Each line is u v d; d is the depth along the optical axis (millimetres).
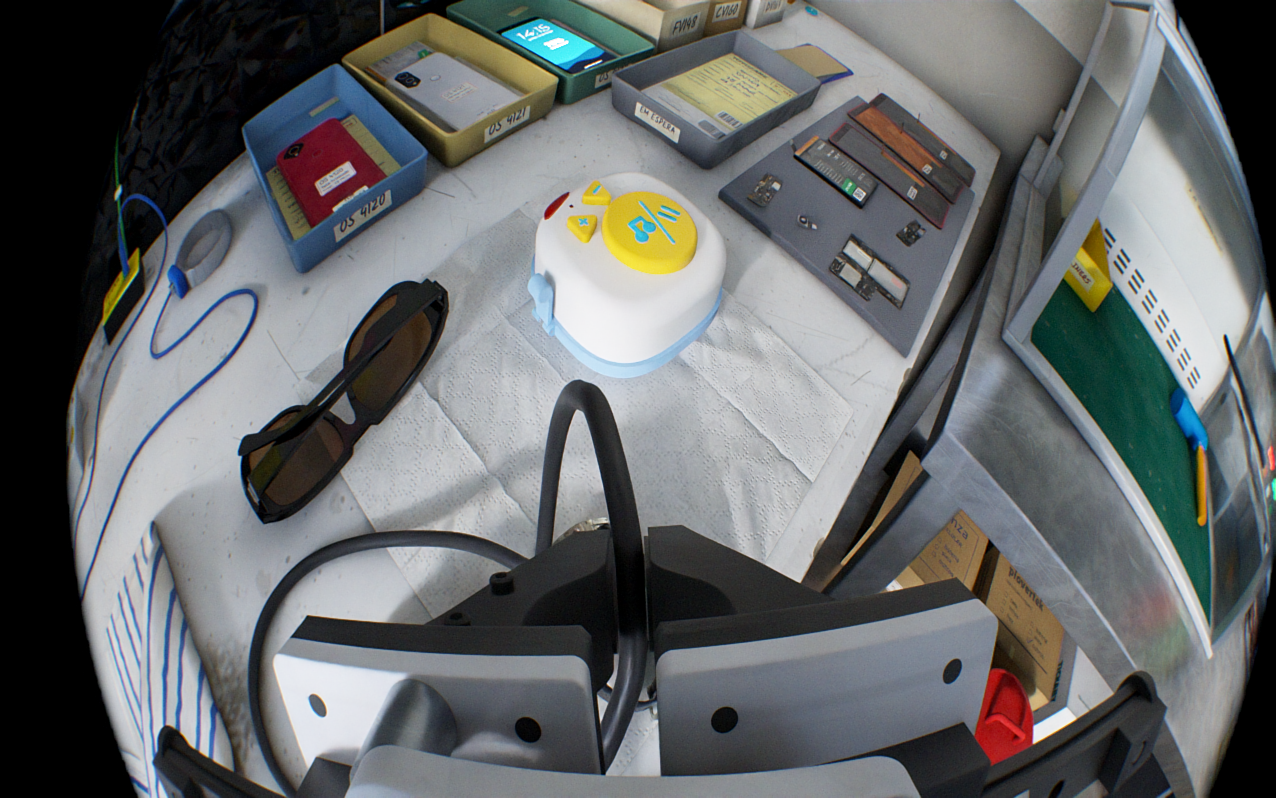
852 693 57
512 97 437
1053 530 354
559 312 323
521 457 292
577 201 337
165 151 258
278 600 215
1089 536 362
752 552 295
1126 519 388
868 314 403
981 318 456
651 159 448
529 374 315
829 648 57
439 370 305
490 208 380
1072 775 54
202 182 334
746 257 411
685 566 107
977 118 739
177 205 311
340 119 403
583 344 322
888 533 500
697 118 491
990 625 58
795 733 57
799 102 531
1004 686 775
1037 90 632
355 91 398
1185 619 352
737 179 447
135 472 208
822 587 1027
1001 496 360
